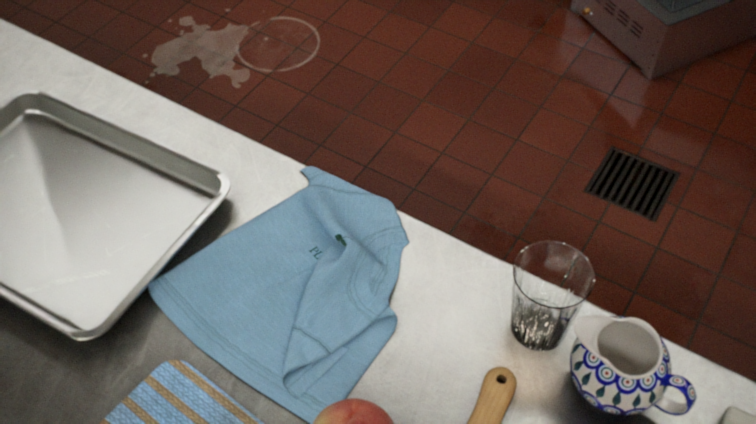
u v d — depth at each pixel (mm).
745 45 2381
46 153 983
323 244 880
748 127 2161
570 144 2138
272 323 817
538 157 2111
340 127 2204
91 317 829
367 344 798
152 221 909
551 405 754
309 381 771
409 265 862
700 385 763
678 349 788
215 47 2442
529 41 2420
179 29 2504
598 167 2084
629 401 695
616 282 1851
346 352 793
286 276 854
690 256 1892
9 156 982
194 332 813
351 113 2238
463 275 852
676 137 2144
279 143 2170
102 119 979
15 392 777
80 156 979
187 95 2305
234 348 800
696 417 742
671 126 2172
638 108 2220
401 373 779
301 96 2289
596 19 2416
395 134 2180
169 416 752
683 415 744
